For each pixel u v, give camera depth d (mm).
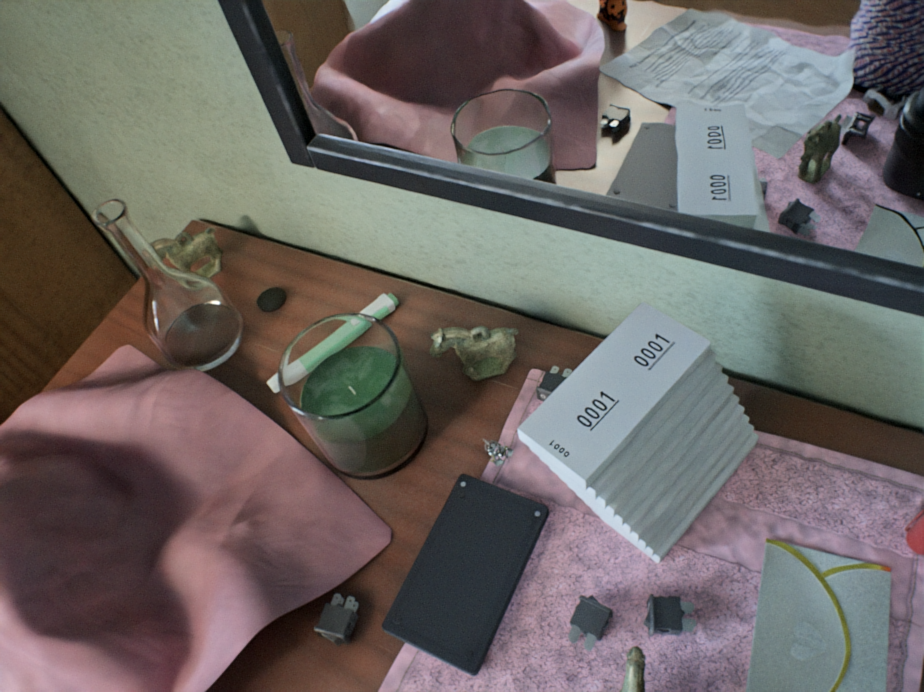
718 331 489
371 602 455
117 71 567
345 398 483
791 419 482
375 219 569
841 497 443
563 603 433
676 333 393
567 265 506
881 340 426
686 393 390
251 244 661
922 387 441
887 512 433
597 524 458
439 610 430
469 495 470
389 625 430
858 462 454
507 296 572
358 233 597
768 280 430
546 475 482
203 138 588
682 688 396
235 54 486
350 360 499
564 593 436
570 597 434
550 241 494
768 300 443
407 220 551
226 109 541
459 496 470
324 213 596
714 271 445
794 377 490
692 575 430
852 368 457
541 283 537
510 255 527
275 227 653
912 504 434
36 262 785
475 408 525
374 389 483
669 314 498
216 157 603
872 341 430
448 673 420
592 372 387
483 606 428
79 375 602
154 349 605
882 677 381
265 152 564
